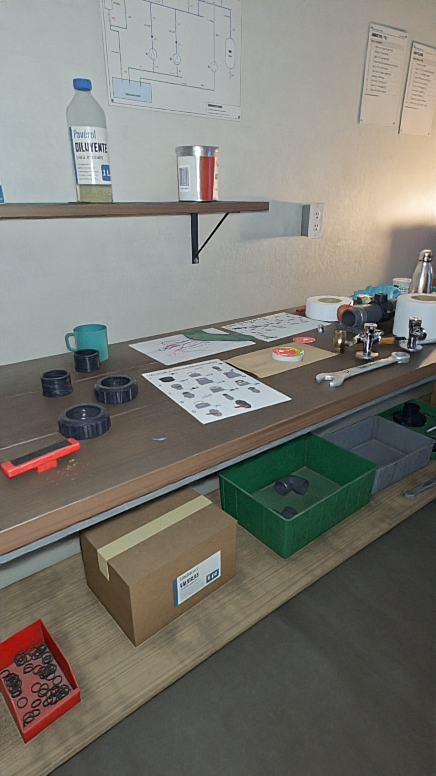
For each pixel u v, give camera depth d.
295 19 1.369
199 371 1.098
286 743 1.140
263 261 1.585
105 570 1.149
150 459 0.735
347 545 1.454
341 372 1.063
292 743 1.140
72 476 0.692
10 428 0.835
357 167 1.720
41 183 1.091
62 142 1.092
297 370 1.103
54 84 1.048
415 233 2.080
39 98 1.038
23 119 1.032
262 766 1.097
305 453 1.839
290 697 1.239
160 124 1.220
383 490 1.721
